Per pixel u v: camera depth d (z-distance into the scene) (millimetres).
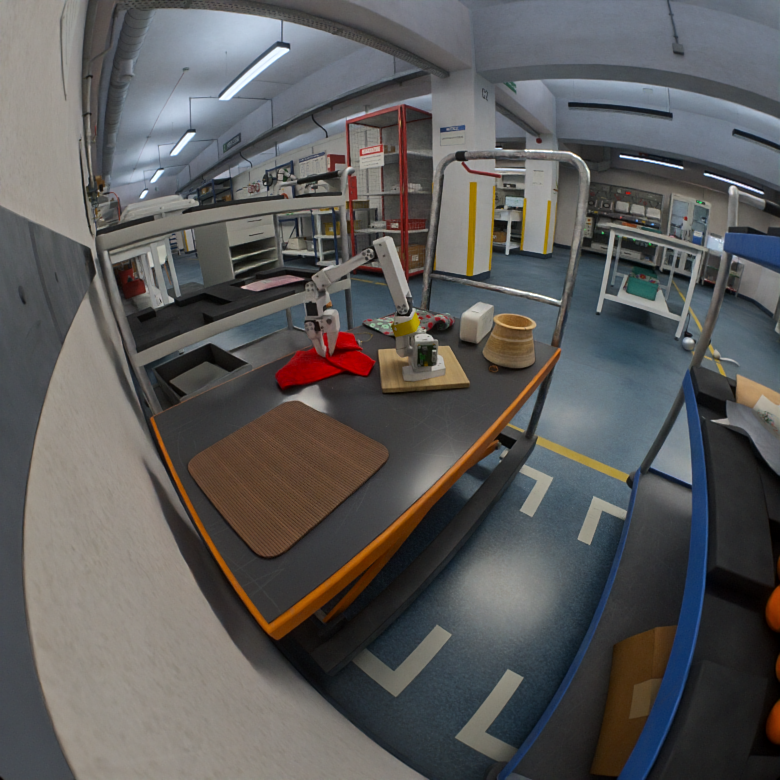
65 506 105
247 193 5875
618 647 338
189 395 930
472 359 684
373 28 1402
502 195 7694
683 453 980
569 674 337
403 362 653
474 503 710
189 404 555
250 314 962
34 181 166
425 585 565
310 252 4347
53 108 212
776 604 98
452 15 1579
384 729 384
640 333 2123
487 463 1069
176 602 188
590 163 5416
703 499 271
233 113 4237
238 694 139
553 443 1130
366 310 2540
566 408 1321
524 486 964
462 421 500
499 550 771
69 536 93
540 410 850
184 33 1446
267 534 319
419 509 366
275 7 961
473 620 604
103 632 68
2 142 67
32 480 82
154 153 5149
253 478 393
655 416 1213
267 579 274
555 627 552
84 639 53
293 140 7280
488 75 2128
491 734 353
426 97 4485
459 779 267
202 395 583
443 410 527
